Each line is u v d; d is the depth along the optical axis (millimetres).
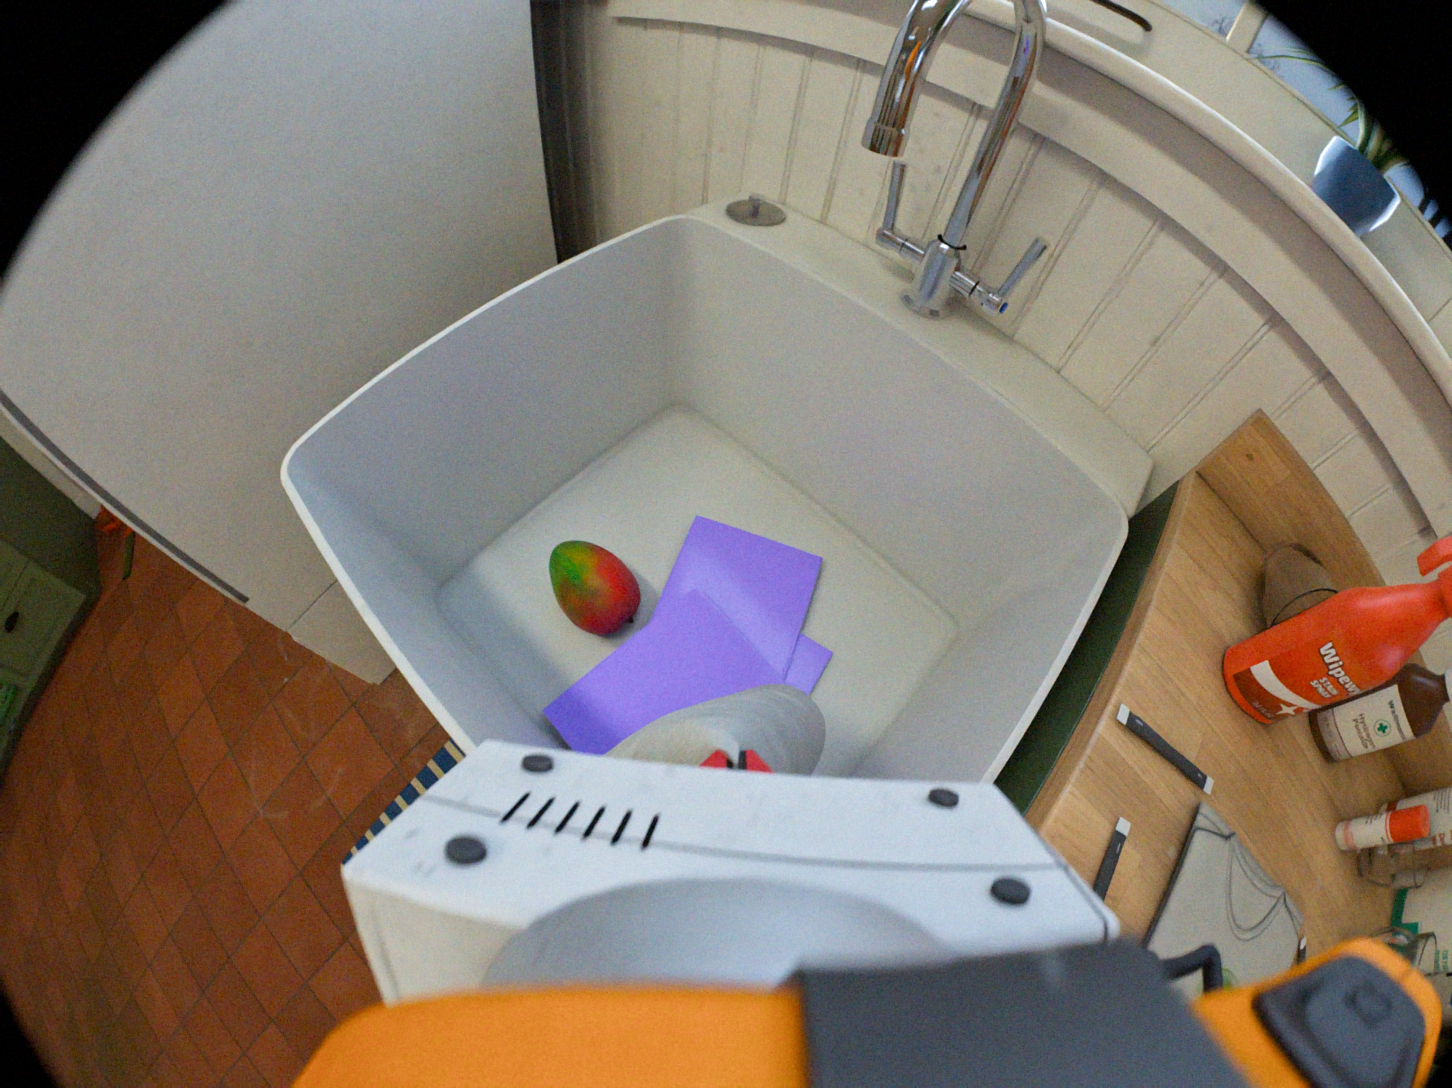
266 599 687
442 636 503
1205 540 371
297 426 555
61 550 869
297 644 1139
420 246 513
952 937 58
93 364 232
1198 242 261
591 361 581
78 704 931
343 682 1126
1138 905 261
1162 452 437
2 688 681
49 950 571
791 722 302
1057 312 420
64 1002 515
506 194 544
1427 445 172
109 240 163
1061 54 201
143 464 366
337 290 465
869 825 87
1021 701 353
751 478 743
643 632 618
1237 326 286
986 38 226
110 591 1083
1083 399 456
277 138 248
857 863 75
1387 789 312
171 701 1022
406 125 354
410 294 561
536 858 68
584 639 641
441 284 588
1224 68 130
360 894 56
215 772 989
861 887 69
